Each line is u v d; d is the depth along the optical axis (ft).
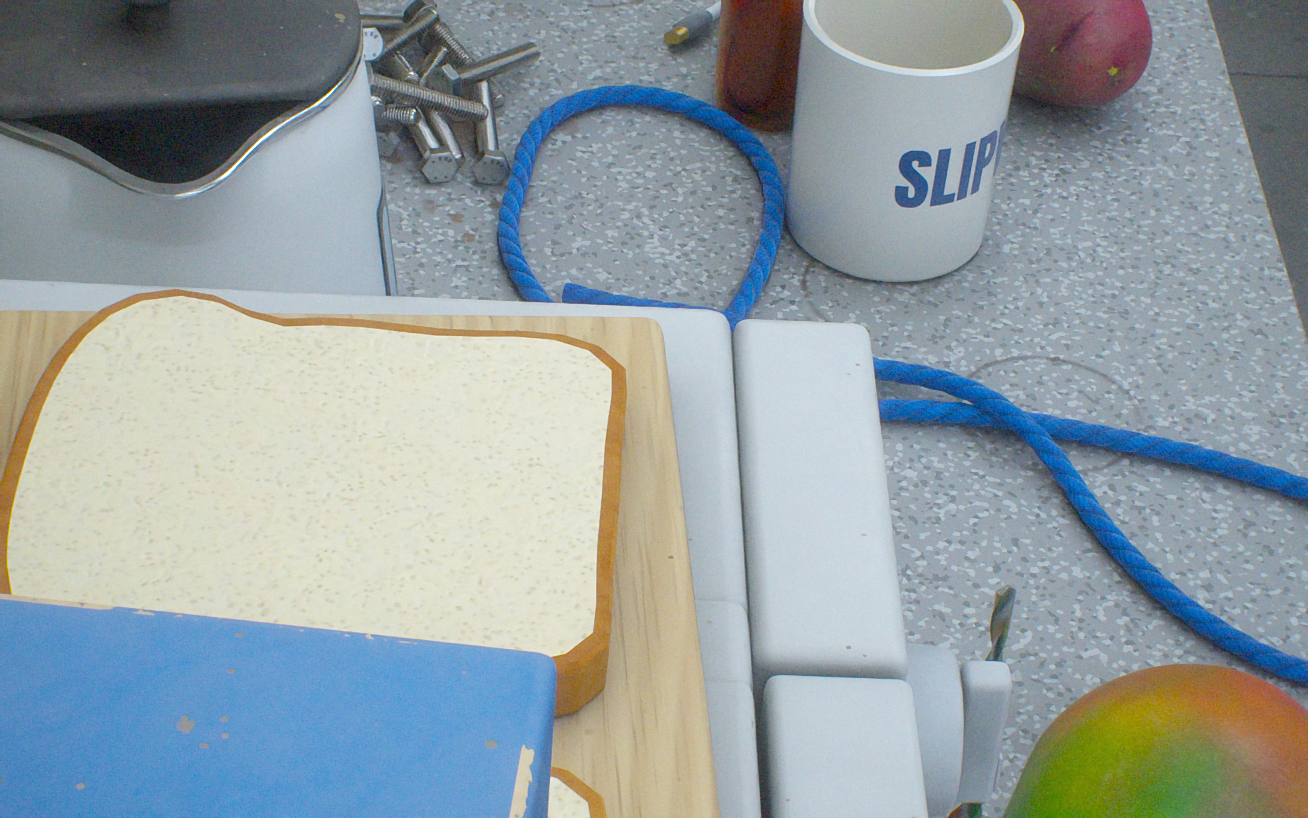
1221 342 3.725
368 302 2.213
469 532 1.883
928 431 3.554
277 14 2.798
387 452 1.936
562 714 1.821
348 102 2.807
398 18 4.095
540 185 3.886
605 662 1.825
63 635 1.010
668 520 1.969
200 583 1.831
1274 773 2.773
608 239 3.806
